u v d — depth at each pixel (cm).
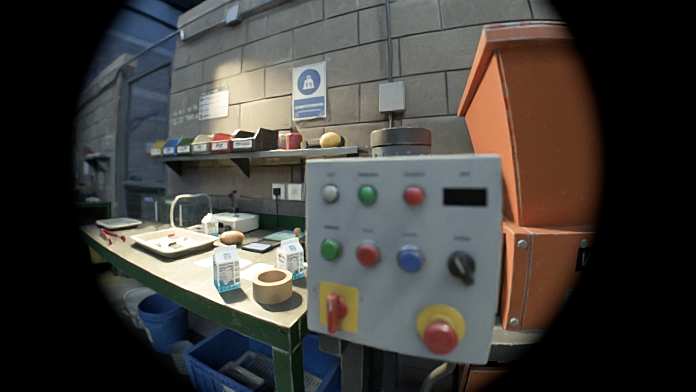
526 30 31.1
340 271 32.7
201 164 160.7
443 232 27.6
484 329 25.1
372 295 30.8
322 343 35.7
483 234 25.8
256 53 143.4
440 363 96.3
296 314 50.1
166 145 146.6
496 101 41.3
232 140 117.8
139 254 80.8
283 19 135.9
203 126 161.1
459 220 26.9
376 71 112.5
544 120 35.1
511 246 38.9
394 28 109.1
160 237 103.1
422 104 103.6
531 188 38.9
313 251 34.5
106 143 235.2
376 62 112.5
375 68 112.7
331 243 32.2
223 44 156.3
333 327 30.0
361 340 31.1
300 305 53.9
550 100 33.9
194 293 57.5
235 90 149.4
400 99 102.1
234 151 118.8
